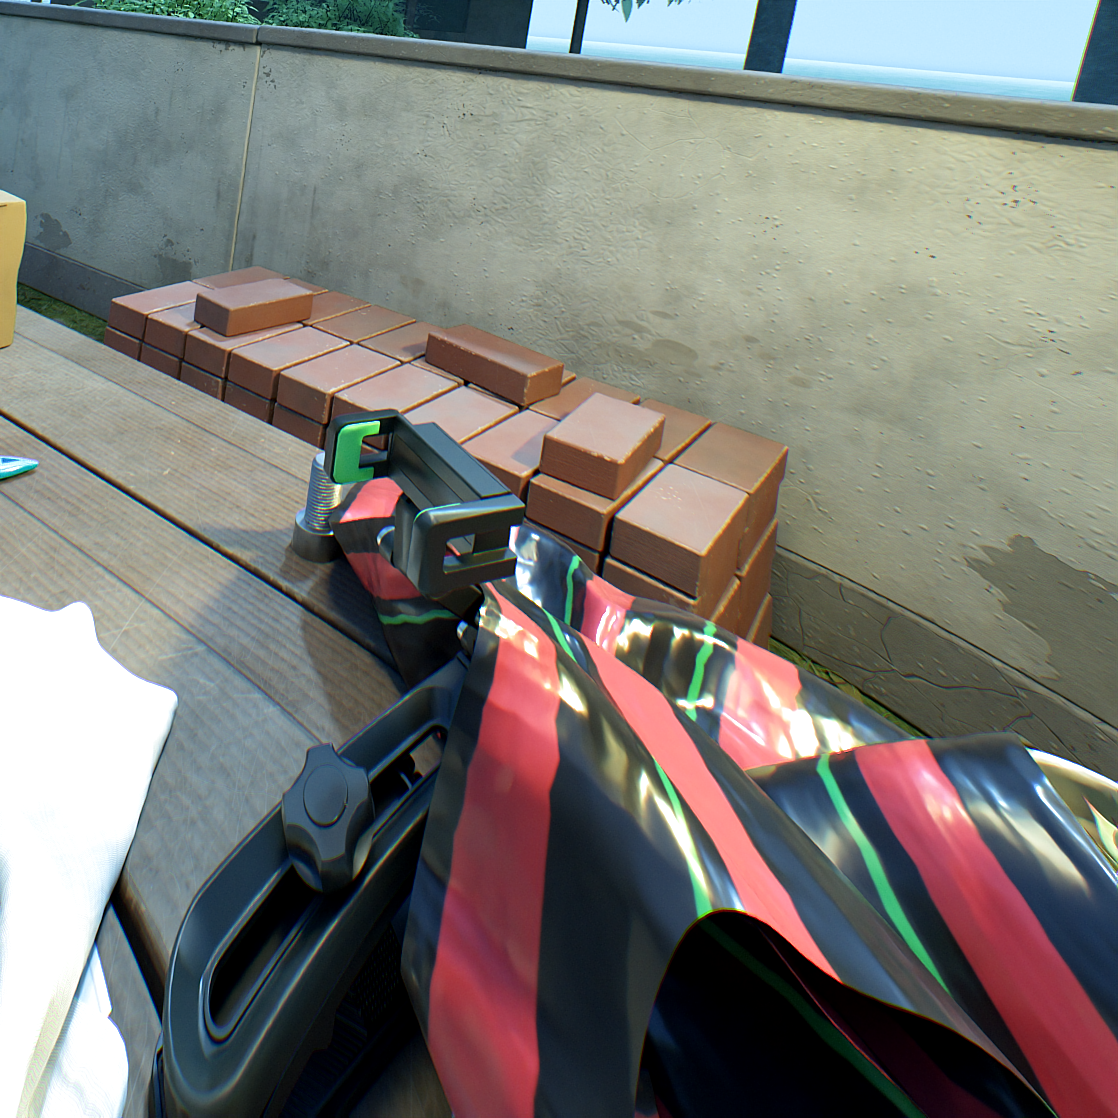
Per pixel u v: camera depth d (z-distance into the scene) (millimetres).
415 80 1958
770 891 325
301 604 496
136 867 364
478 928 309
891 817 360
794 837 342
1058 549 1318
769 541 1375
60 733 397
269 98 2232
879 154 1418
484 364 1505
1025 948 347
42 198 2825
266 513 574
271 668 443
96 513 557
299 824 331
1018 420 1323
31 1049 297
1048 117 1279
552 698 325
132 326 1746
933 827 358
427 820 318
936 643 1392
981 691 1375
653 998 299
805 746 448
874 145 1422
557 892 306
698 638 475
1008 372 1326
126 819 367
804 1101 319
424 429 340
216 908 332
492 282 1836
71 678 426
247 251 2270
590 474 1196
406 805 346
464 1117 301
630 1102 296
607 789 314
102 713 408
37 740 392
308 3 9283
